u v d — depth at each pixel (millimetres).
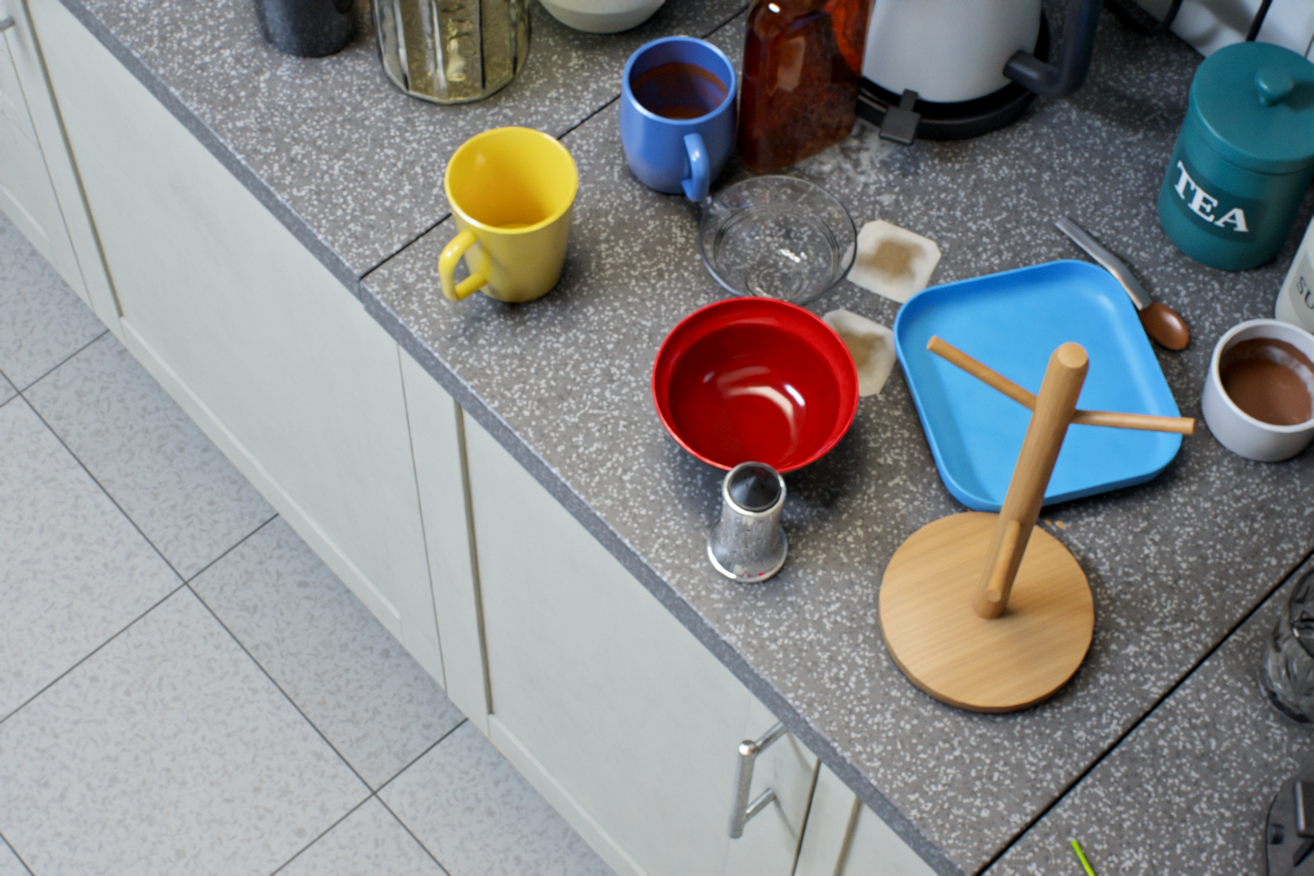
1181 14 1700
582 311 1580
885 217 1626
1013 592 1452
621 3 1649
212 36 1703
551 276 1568
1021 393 1235
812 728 1424
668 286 1592
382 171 1639
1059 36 1717
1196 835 1387
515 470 1674
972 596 1450
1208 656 1466
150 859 2311
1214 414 1519
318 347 1890
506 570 1847
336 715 2400
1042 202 1636
